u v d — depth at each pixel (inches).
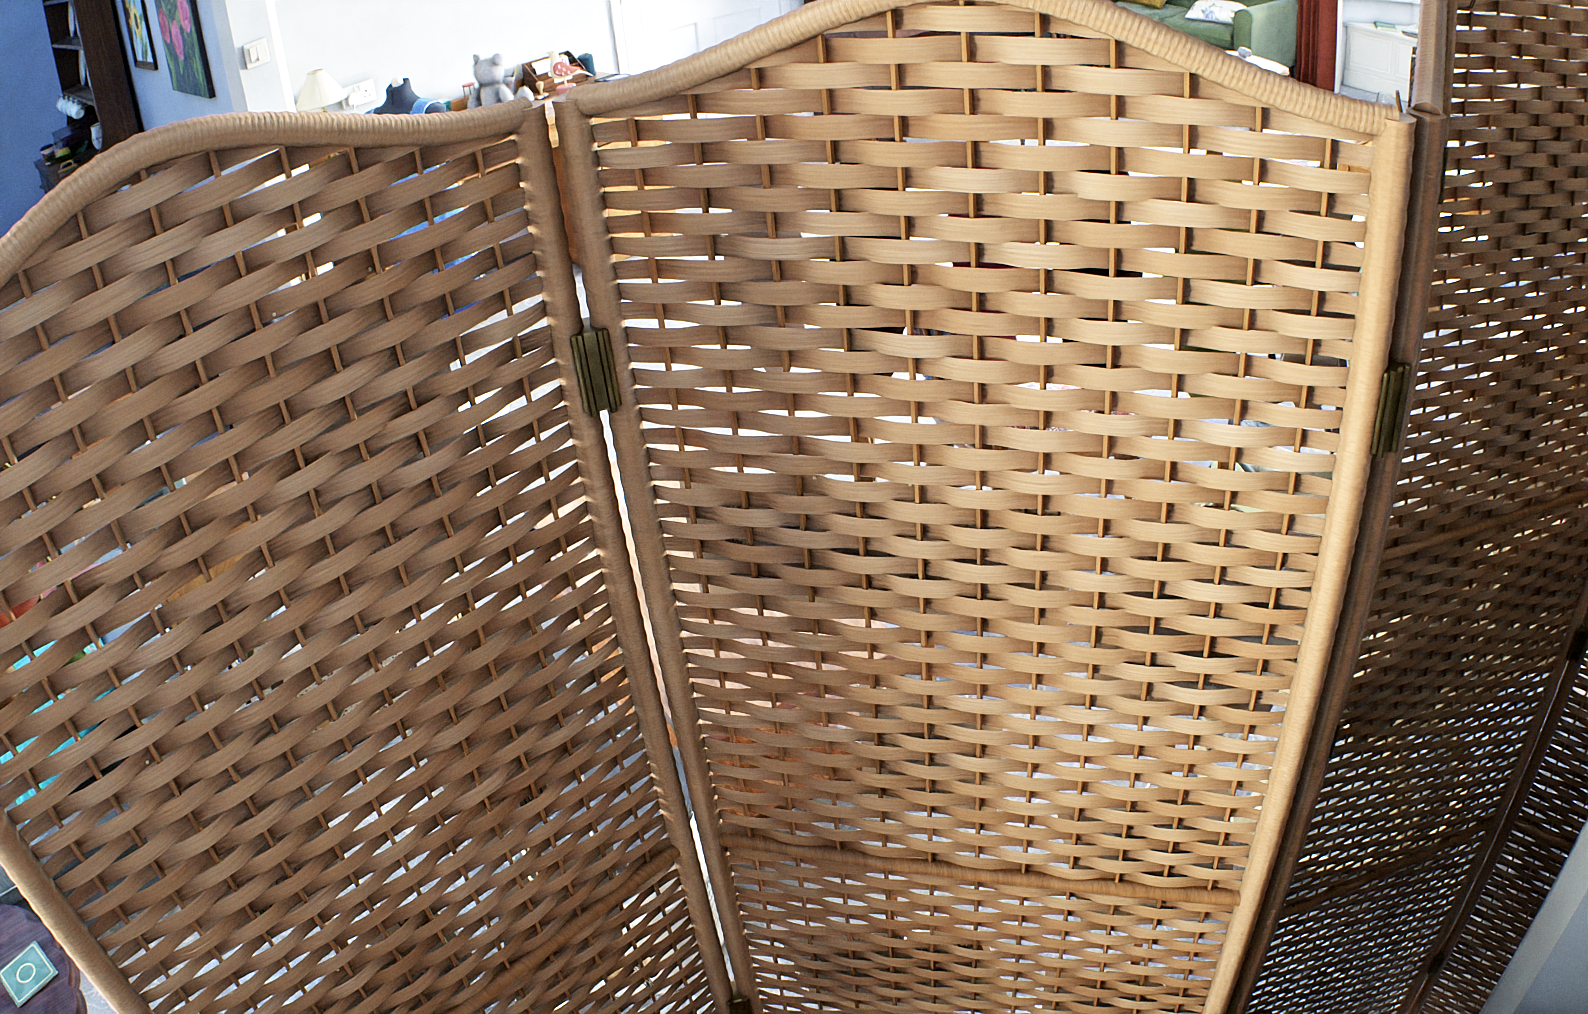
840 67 20.84
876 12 19.95
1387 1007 75.03
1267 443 23.08
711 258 23.84
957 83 20.48
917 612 28.73
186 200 17.85
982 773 30.69
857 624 94.35
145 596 19.67
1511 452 41.81
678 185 23.10
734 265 23.83
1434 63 20.06
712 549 28.49
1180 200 20.80
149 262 17.68
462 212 22.26
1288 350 21.87
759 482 26.79
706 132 22.22
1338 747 48.65
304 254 20.05
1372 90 267.04
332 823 99.26
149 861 21.29
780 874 35.23
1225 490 24.11
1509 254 36.22
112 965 21.02
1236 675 26.59
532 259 23.94
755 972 38.92
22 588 17.77
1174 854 30.49
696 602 29.40
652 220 23.86
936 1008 37.46
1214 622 25.85
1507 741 53.71
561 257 23.98
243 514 21.02
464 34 181.09
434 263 22.31
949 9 19.68
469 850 28.26
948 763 30.65
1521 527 44.35
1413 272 20.32
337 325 21.00
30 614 17.92
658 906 35.18
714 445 26.54
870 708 30.26
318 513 22.14
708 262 23.91
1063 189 21.31
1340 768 49.90
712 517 27.92
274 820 23.53
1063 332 23.01
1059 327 22.99
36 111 216.01
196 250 18.38
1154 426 23.68
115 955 21.22
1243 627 25.86
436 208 21.87
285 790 23.58
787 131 21.99
